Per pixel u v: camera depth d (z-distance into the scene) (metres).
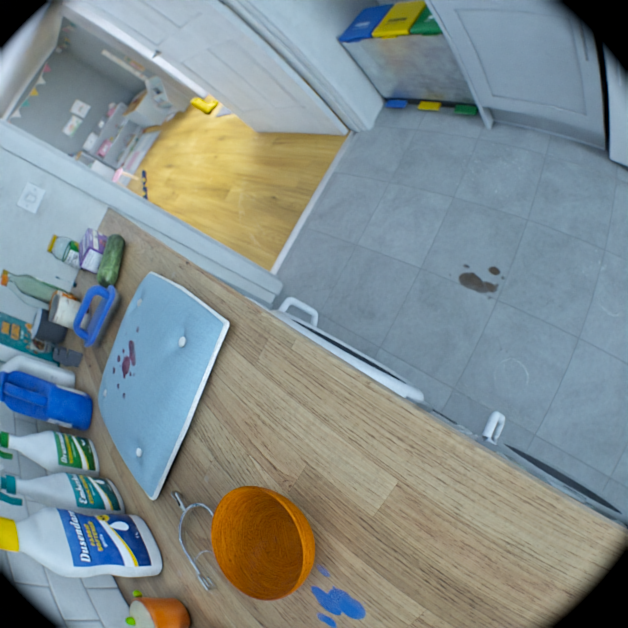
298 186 1.934
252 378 0.420
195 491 0.420
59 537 0.315
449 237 1.305
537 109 0.985
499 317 1.101
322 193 1.801
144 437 0.458
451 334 1.193
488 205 1.235
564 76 0.743
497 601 0.183
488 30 0.784
